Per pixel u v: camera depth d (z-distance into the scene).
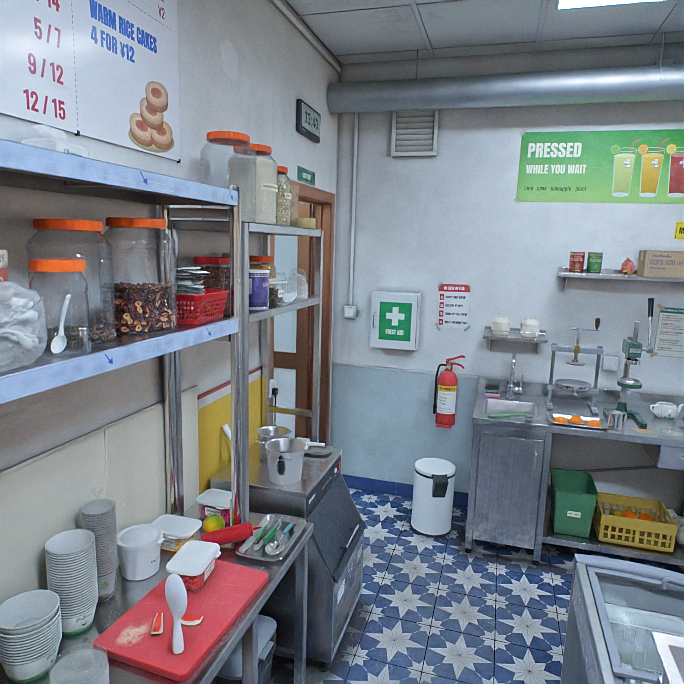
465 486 3.801
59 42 1.385
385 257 3.709
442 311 3.655
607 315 3.368
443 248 3.589
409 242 3.646
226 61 2.199
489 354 3.613
